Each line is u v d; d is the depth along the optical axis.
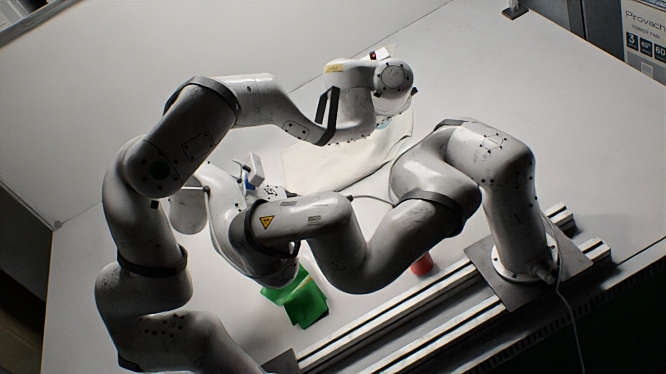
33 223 2.073
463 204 0.867
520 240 1.001
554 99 1.435
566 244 1.090
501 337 1.067
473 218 1.279
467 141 0.932
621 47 2.211
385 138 1.561
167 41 1.712
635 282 1.073
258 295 1.372
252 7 1.739
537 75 1.521
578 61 1.497
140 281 0.858
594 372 1.592
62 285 1.703
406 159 0.939
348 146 1.574
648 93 1.329
